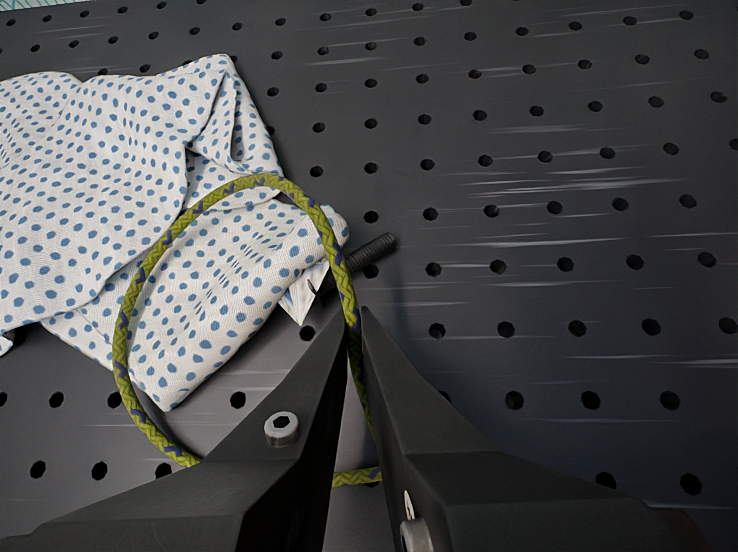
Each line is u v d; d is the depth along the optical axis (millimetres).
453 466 53
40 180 163
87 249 148
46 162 170
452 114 170
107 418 140
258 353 142
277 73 190
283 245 123
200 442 134
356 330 103
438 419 67
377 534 119
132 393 133
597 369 128
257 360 142
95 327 145
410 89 177
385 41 189
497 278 142
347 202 160
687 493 113
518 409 126
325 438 80
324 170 167
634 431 120
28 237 146
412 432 64
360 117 175
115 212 154
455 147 164
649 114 158
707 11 173
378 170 164
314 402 72
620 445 119
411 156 164
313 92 183
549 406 125
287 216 155
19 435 142
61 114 183
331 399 85
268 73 191
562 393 126
